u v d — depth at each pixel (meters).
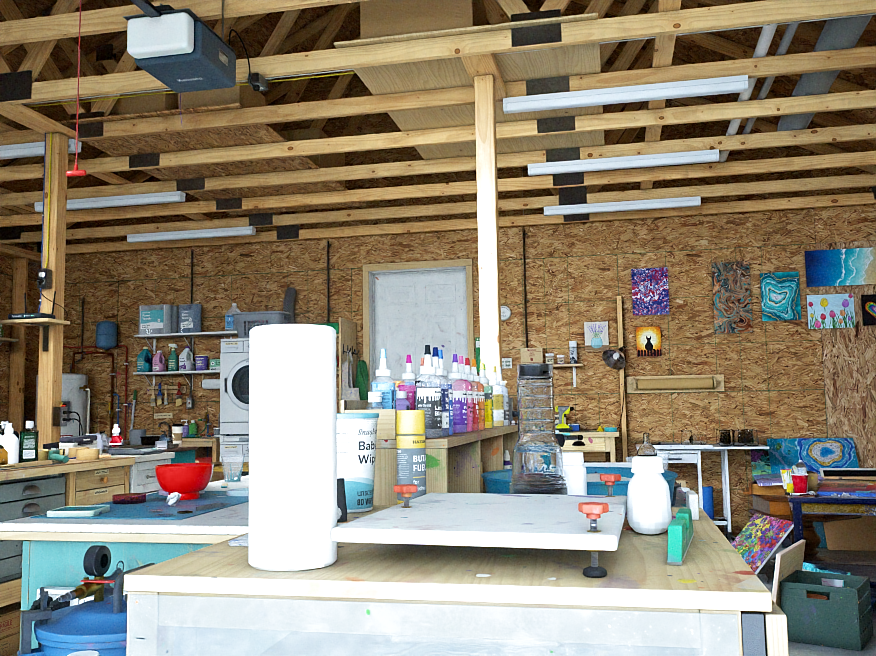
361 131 7.989
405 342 7.820
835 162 5.707
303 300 7.957
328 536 0.972
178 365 8.171
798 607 3.906
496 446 2.430
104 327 8.120
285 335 0.969
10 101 4.274
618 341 7.214
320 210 8.004
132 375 8.267
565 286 7.441
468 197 7.705
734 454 7.011
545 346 7.429
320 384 0.976
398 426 1.507
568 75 4.285
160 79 3.350
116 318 8.363
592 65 4.164
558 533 0.885
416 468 1.490
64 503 3.638
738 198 7.195
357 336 7.810
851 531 6.360
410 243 7.783
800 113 4.645
